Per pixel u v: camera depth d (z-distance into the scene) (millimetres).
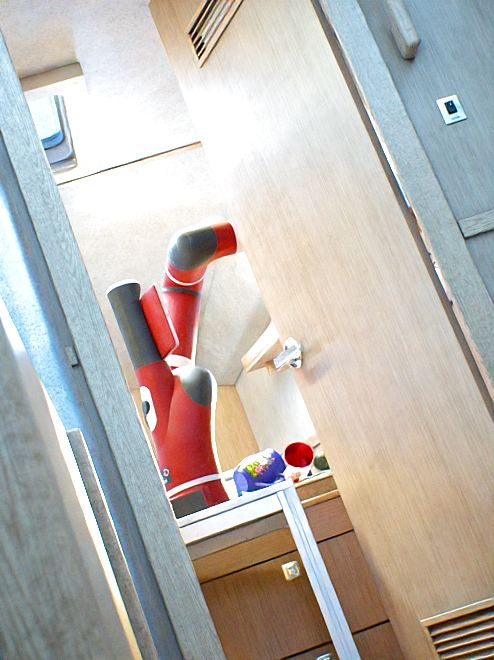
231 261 4524
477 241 2198
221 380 5205
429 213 2194
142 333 2901
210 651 1967
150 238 4329
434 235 2183
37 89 3183
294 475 3204
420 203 2199
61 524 473
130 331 2906
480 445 2168
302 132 2457
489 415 2128
